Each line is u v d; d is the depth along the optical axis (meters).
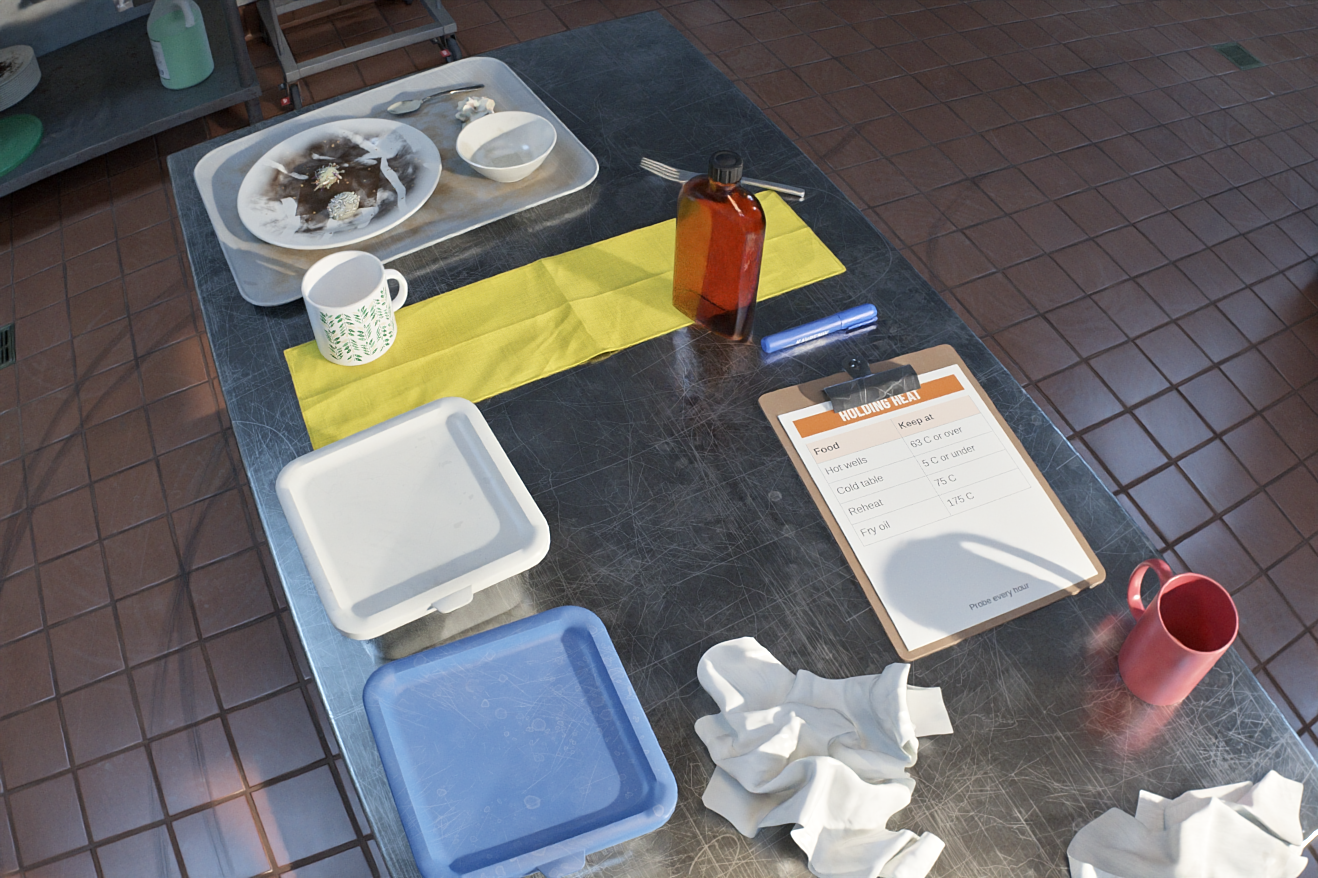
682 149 1.365
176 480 2.152
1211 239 2.683
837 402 1.093
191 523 2.085
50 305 2.489
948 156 2.847
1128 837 0.813
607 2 3.341
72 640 1.907
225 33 2.850
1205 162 2.910
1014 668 0.921
